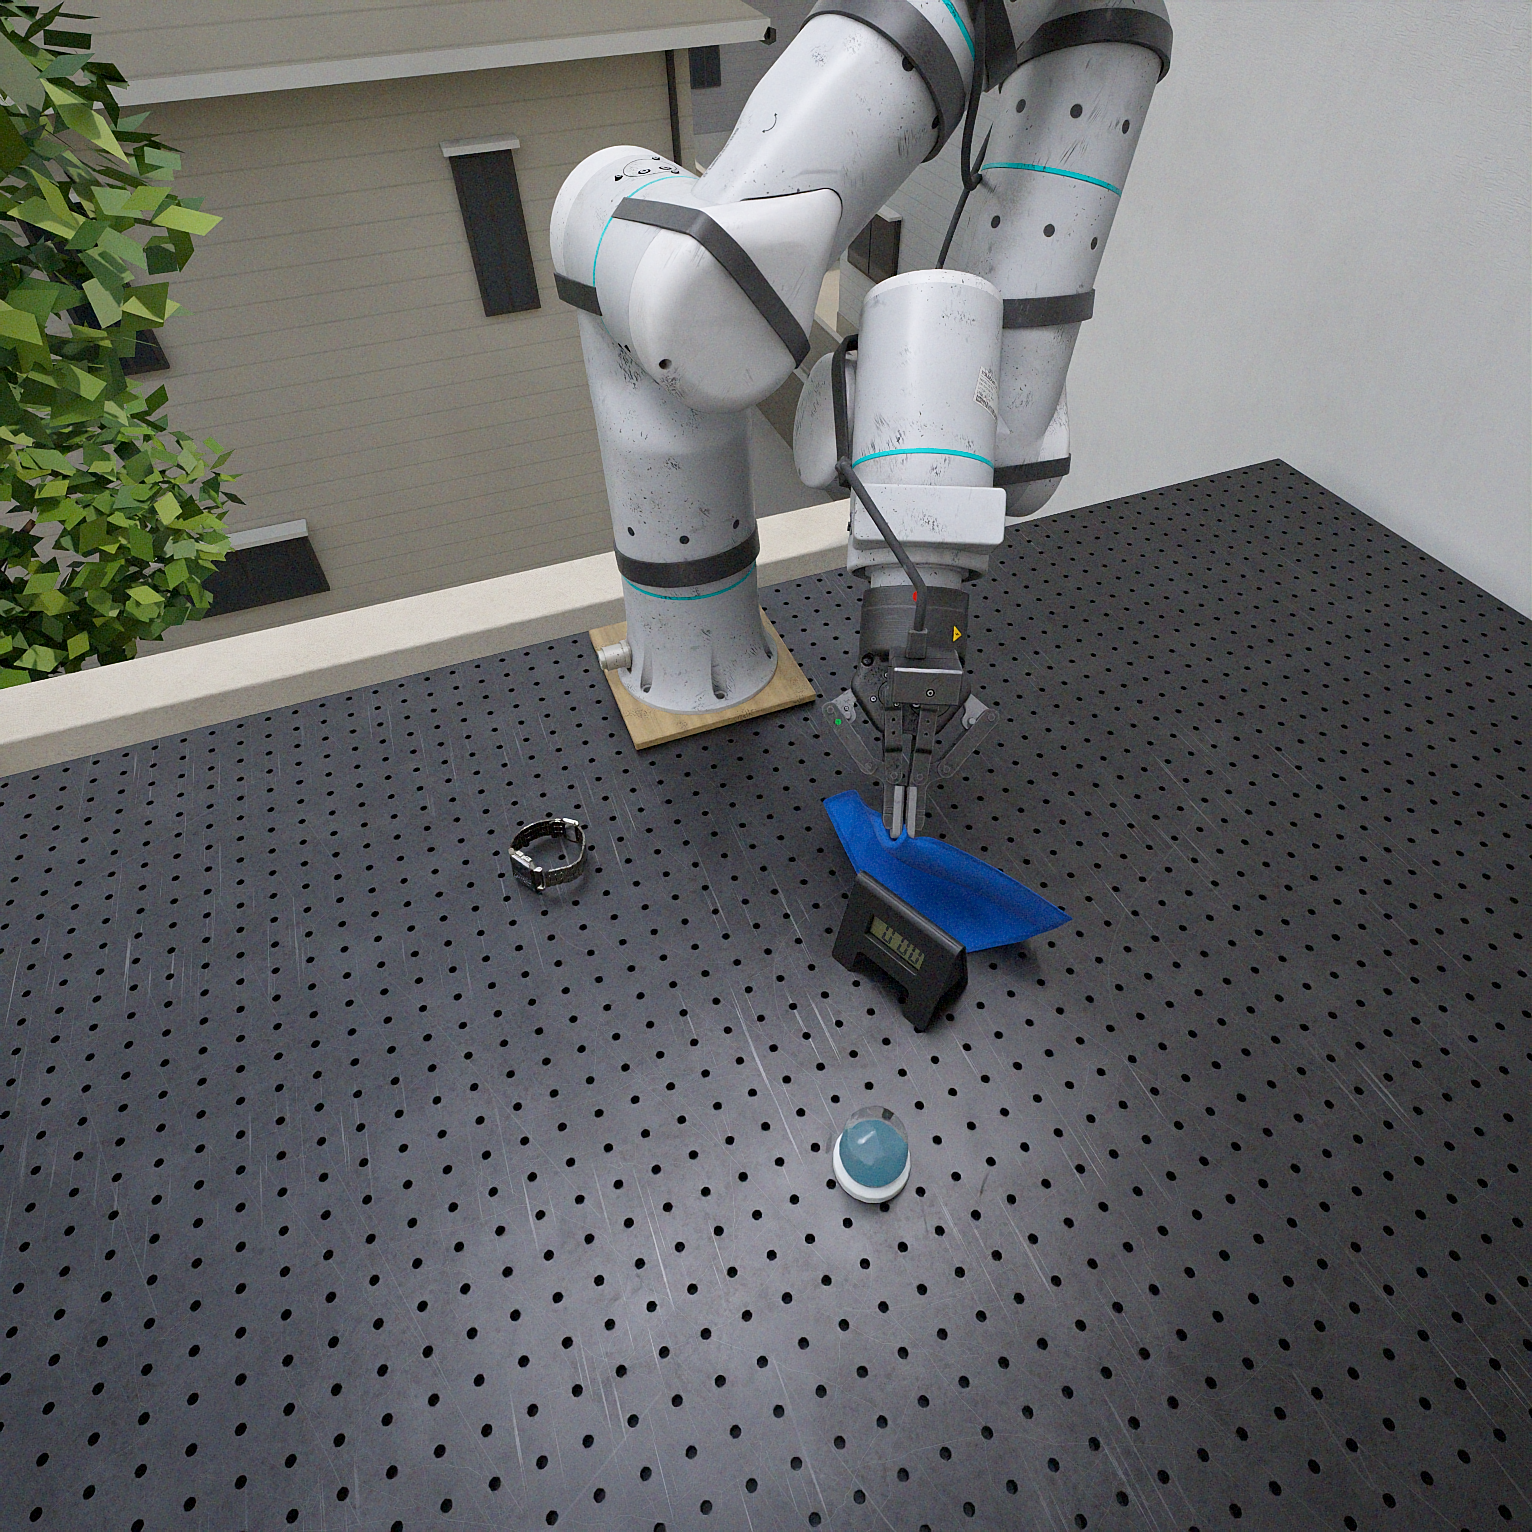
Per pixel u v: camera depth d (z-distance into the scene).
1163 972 0.688
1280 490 1.136
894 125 0.556
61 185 3.654
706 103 26.161
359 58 6.384
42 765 1.565
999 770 0.831
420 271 7.850
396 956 0.713
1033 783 0.822
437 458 8.982
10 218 3.720
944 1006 0.674
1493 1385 0.510
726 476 0.731
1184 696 0.891
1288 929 0.711
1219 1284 0.547
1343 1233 0.564
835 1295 0.548
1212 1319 0.535
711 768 0.841
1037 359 0.697
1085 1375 0.518
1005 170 0.656
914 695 0.561
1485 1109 0.614
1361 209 1.064
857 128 0.550
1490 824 0.776
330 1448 0.503
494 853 0.783
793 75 0.549
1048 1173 0.592
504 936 0.723
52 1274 0.566
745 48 25.572
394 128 7.132
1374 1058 0.639
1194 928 0.714
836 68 0.541
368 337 8.053
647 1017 0.673
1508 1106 0.615
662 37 6.906
